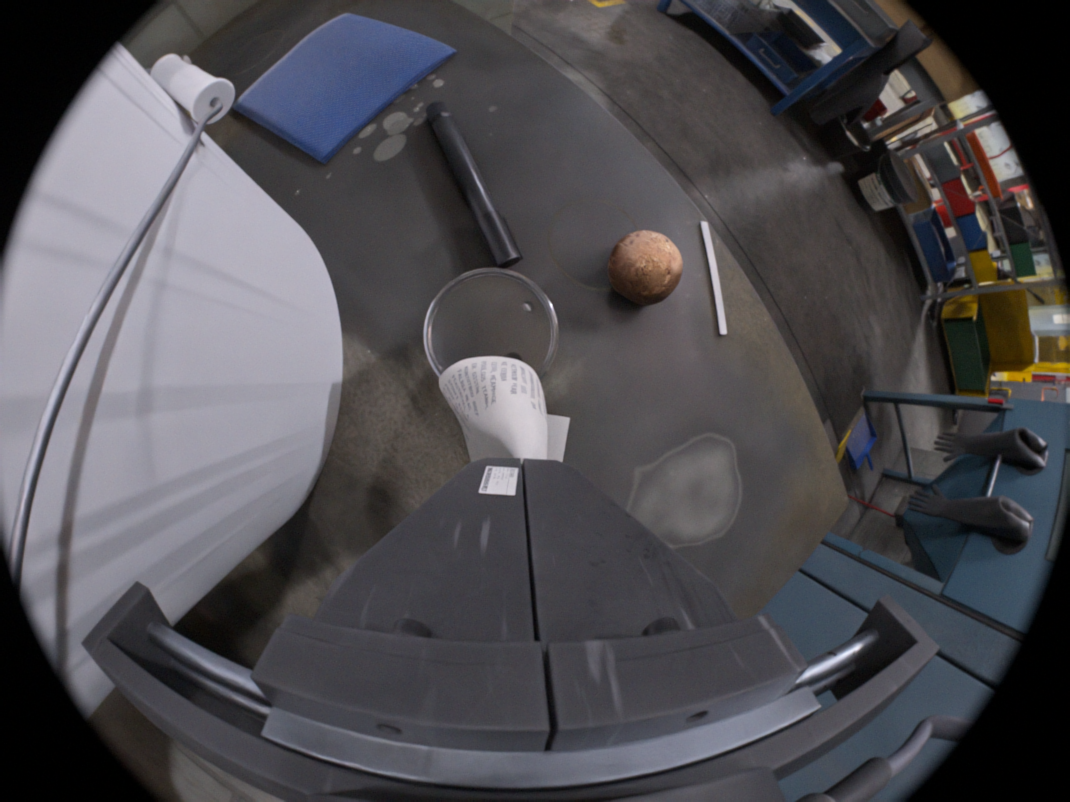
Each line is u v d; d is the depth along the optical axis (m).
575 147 0.215
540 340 0.163
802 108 1.211
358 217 0.202
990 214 1.985
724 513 0.244
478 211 0.198
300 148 0.189
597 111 0.215
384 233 0.205
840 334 1.280
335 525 0.212
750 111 1.169
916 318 1.392
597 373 0.226
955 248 1.412
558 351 0.222
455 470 0.219
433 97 0.200
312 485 0.203
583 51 1.064
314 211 0.197
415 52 0.186
